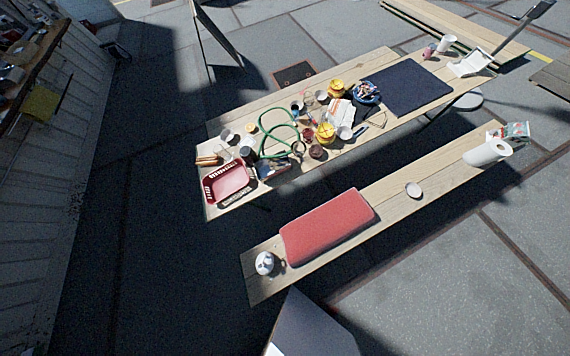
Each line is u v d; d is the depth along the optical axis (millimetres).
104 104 2609
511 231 1357
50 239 1507
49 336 1288
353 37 2923
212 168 1089
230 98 2441
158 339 1231
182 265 1451
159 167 1967
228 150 1147
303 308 1005
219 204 968
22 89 1506
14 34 2032
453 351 1076
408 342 1112
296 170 1029
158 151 2084
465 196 1516
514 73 2182
